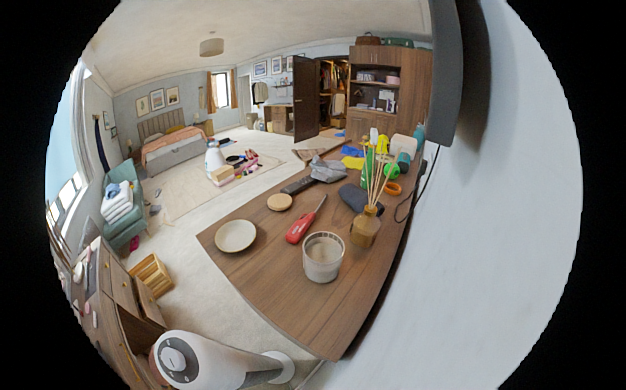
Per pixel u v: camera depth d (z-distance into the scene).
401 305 0.165
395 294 0.236
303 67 3.119
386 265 0.359
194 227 1.538
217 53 2.078
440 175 0.258
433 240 0.172
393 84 2.331
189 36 1.449
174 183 2.331
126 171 1.477
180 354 0.109
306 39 2.939
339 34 2.523
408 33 1.756
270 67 4.211
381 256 0.383
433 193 0.283
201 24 1.232
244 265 0.357
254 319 0.860
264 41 2.838
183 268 1.097
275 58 3.938
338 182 0.687
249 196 2.059
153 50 1.208
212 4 0.832
